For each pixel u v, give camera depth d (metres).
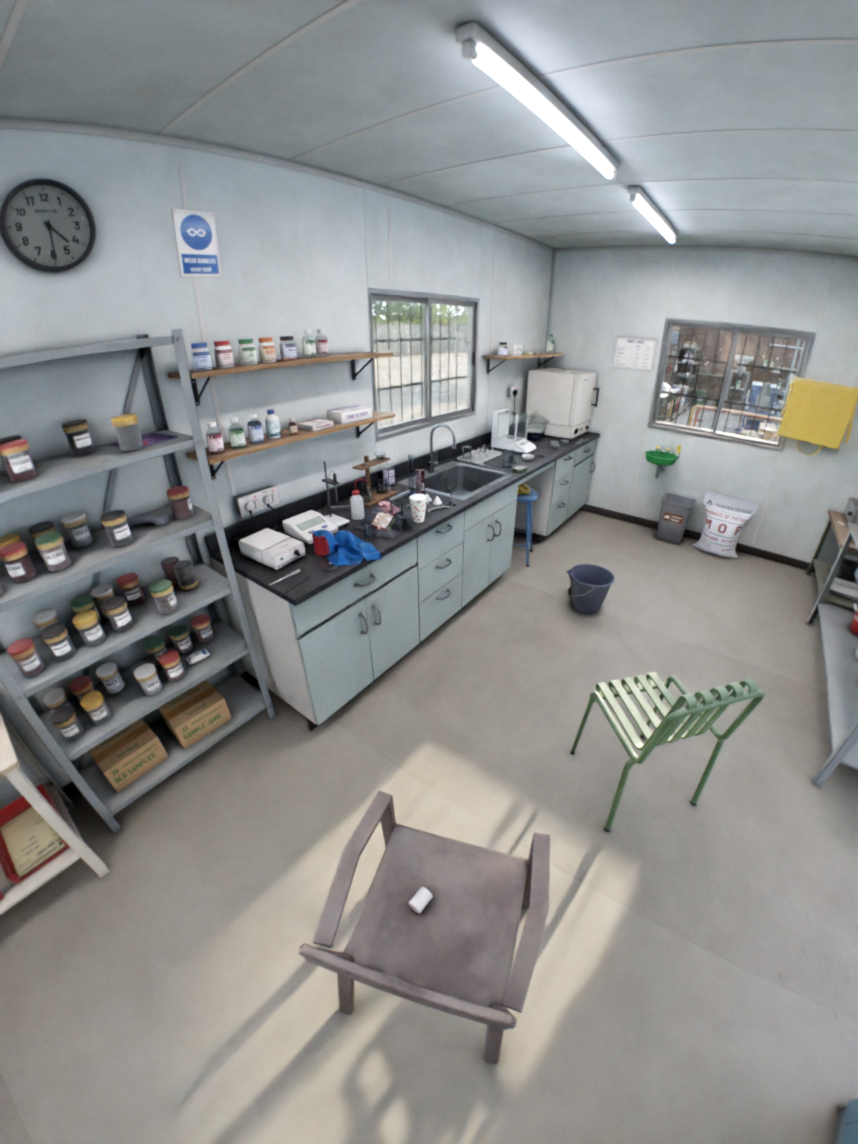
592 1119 0.865
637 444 4.081
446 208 2.527
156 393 1.600
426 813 1.769
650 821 1.698
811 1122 0.743
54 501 1.422
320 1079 0.967
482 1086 0.960
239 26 0.749
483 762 1.994
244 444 1.815
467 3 0.722
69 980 1.100
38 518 1.392
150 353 1.514
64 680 1.608
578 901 1.437
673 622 2.929
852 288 2.573
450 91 1.136
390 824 1.272
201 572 1.905
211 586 1.801
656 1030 1.052
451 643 2.764
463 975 0.941
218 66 0.903
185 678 1.777
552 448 3.685
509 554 3.320
